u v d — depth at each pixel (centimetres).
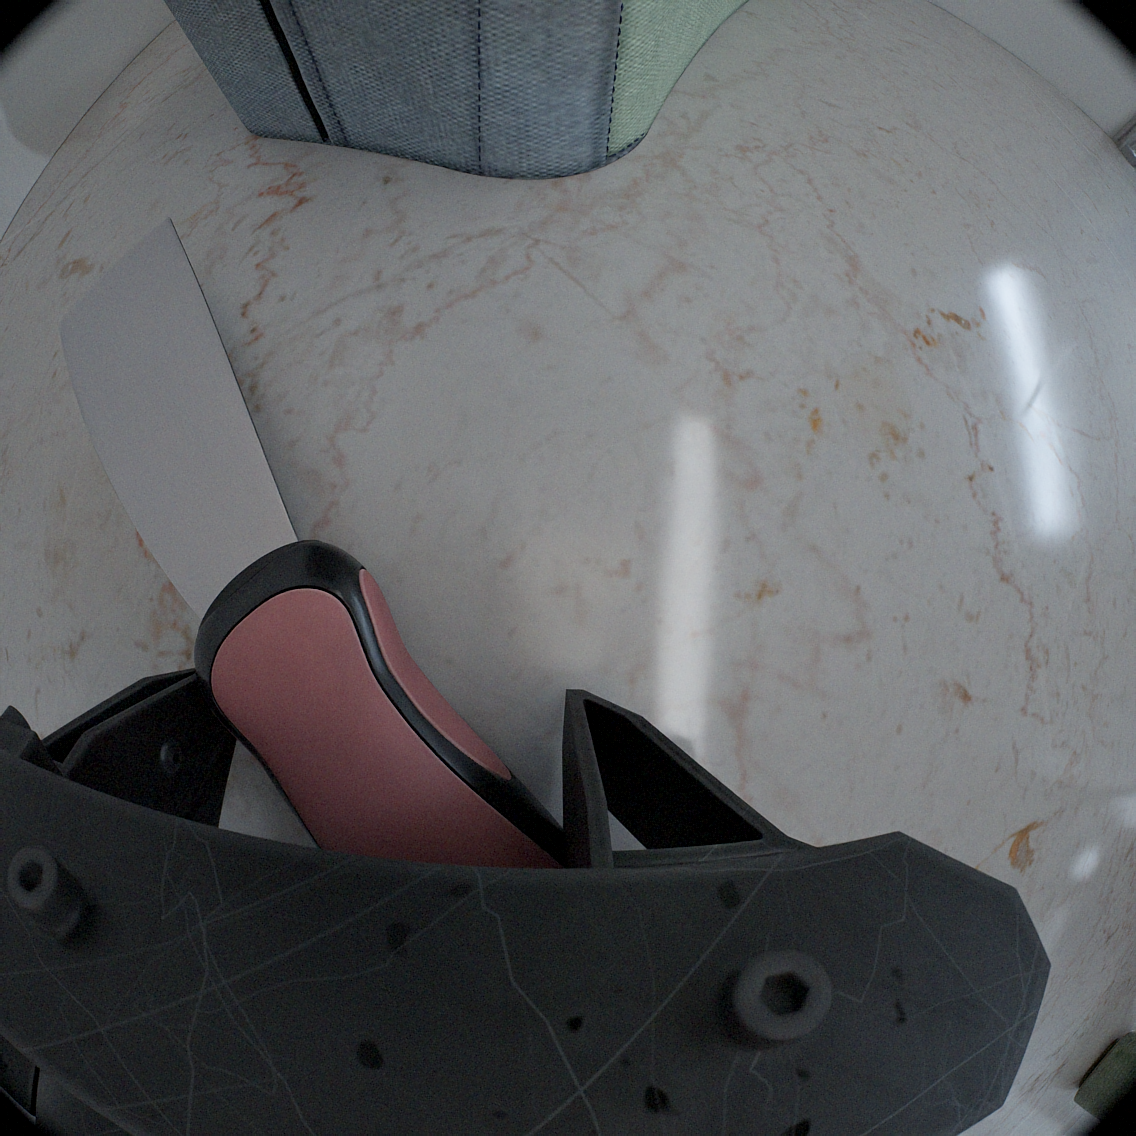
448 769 7.6
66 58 7.0
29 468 10.1
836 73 13.0
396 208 11.2
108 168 11.3
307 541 8.3
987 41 16.8
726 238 11.5
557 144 10.2
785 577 10.7
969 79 14.5
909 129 12.8
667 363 11.1
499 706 10.2
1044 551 11.2
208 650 7.6
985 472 11.3
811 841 10.2
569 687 10.3
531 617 10.4
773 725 10.4
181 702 7.5
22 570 9.8
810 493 10.9
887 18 14.8
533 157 10.6
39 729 9.4
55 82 7.7
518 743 10.2
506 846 7.6
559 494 10.7
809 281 11.5
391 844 7.1
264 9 5.6
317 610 7.7
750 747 10.3
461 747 8.0
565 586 10.5
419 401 10.7
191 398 8.2
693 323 11.2
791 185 11.9
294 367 10.7
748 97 12.4
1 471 10.0
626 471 10.8
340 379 10.7
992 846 10.3
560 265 11.2
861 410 11.2
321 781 7.2
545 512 10.6
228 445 8.3
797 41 13.2
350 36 6.8
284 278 10.9
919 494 11.1
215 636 7.6
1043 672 10.8
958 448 11.3
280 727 7.4
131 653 9.9
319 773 7.2
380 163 11.4
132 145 11.5
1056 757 10.6
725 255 11.5
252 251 11.0
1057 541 11.3
